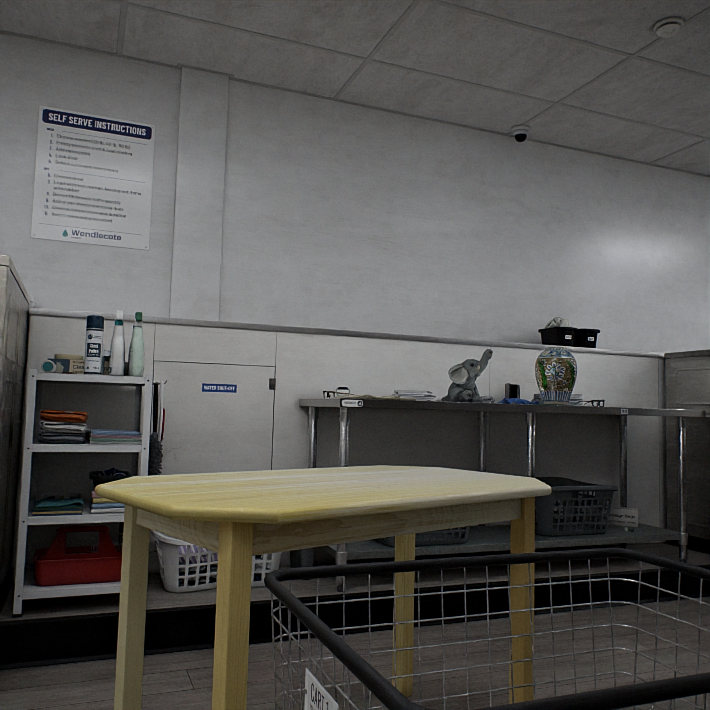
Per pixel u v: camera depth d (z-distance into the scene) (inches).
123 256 140.40
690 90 150.85
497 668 99.39
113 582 105.33
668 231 197.03
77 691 87.64
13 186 133.57
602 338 185.49
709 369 160.85
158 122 144.83
